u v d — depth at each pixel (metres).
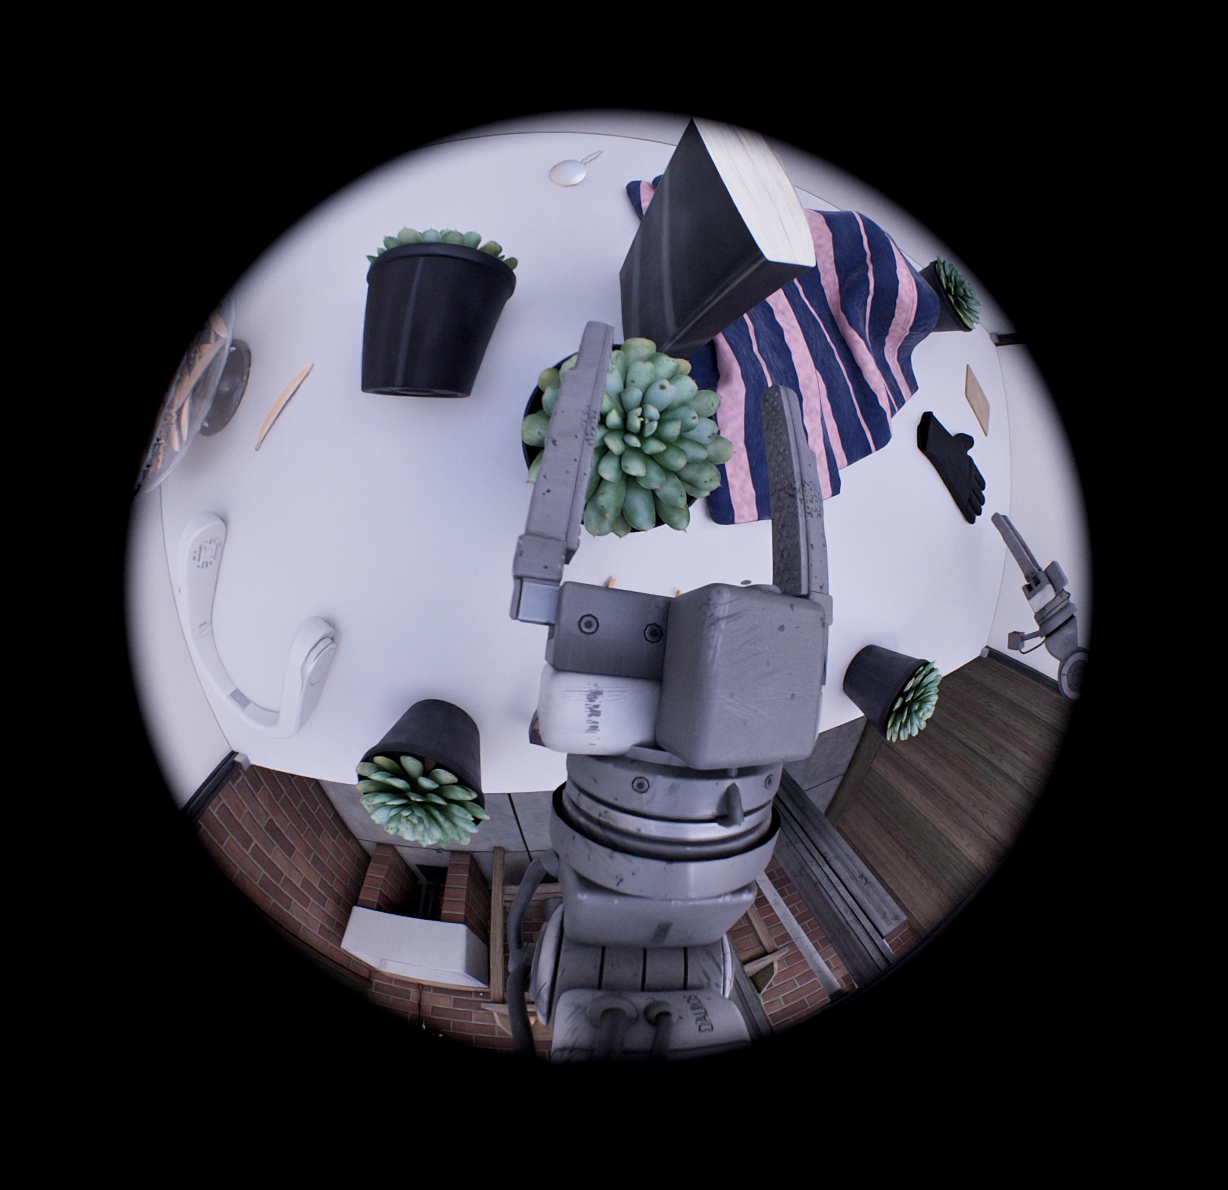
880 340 0.236
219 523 0.178
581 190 0.174
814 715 0.062
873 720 0.303
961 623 0.415
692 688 0.061
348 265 0.157
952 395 0.294
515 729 0.302
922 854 0.918
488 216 0.171
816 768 1.571
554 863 0.083
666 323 0.159
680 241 0.109
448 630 0.268
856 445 0.278
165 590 0.174
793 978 0.750
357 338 0.187
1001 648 0.431
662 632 0.080
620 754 0.074
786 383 0.230
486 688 0.287
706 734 0.056
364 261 0.161
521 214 0.176
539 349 0.222
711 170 0.062
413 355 0.143
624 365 0.142
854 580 0.328
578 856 0.067
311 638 0.205
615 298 0.218
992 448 0.338
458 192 0.153
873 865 1.222
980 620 0.438
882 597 0.345
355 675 0.262
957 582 0.382
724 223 0.078
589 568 0.275
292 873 0.656
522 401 0.232
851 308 0.204
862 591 0.335
